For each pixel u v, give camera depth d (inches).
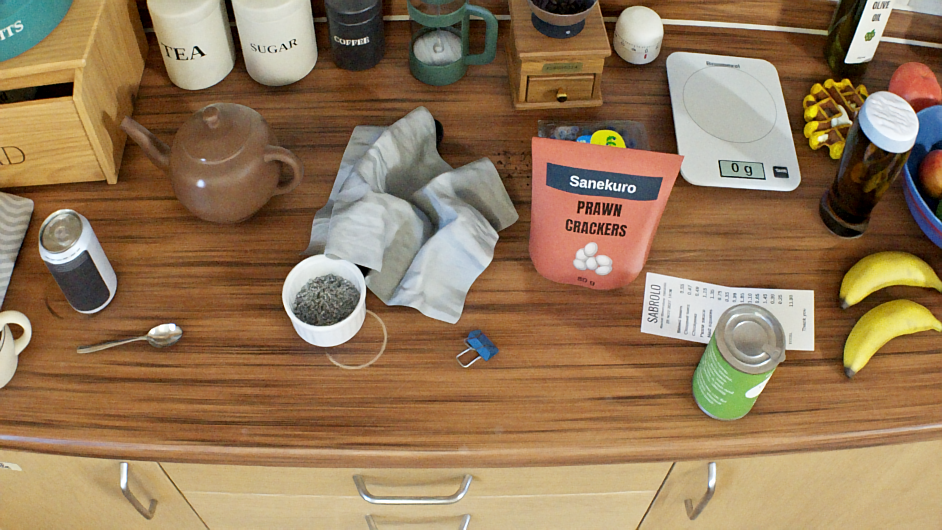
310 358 38.44
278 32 43.44
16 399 36.78
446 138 44.82
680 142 44.07
